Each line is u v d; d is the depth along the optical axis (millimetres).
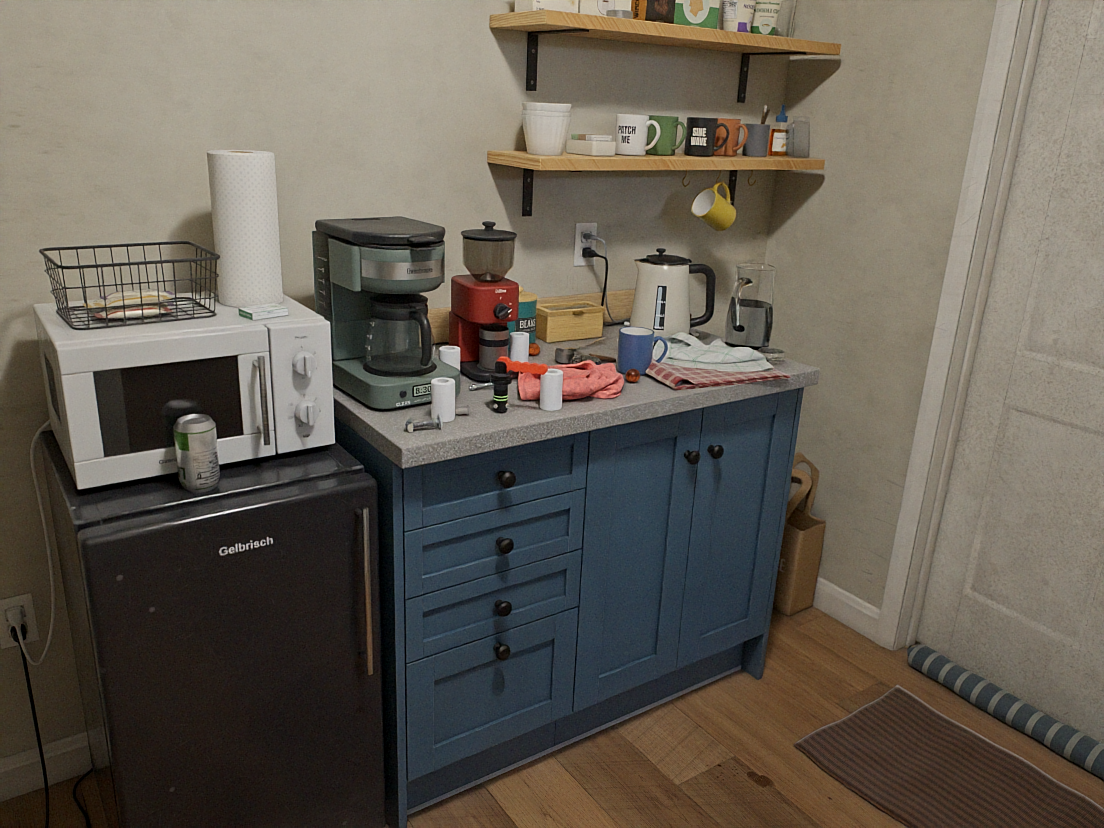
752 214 2723
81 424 1424
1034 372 2249
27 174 1628
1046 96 2124
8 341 1690
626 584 2048
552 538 1871
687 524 2095
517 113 2161
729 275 2745
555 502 1835
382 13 1906
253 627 1535
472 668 1852
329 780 1729
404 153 2027
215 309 1652
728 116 2550
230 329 1528
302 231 1948
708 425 2033
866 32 2398
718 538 2191
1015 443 2322
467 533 1728
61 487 1494
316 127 1898
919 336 2408
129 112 1691
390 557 1661
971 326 2332
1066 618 2282
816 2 2513
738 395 2001
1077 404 2175
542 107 2009
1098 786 2131
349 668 1677
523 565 1841
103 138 1679
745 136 2364
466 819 1943
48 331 1460
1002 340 2305
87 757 2012
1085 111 2064
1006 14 2077
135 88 1685
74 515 1398
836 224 2572
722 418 2054
